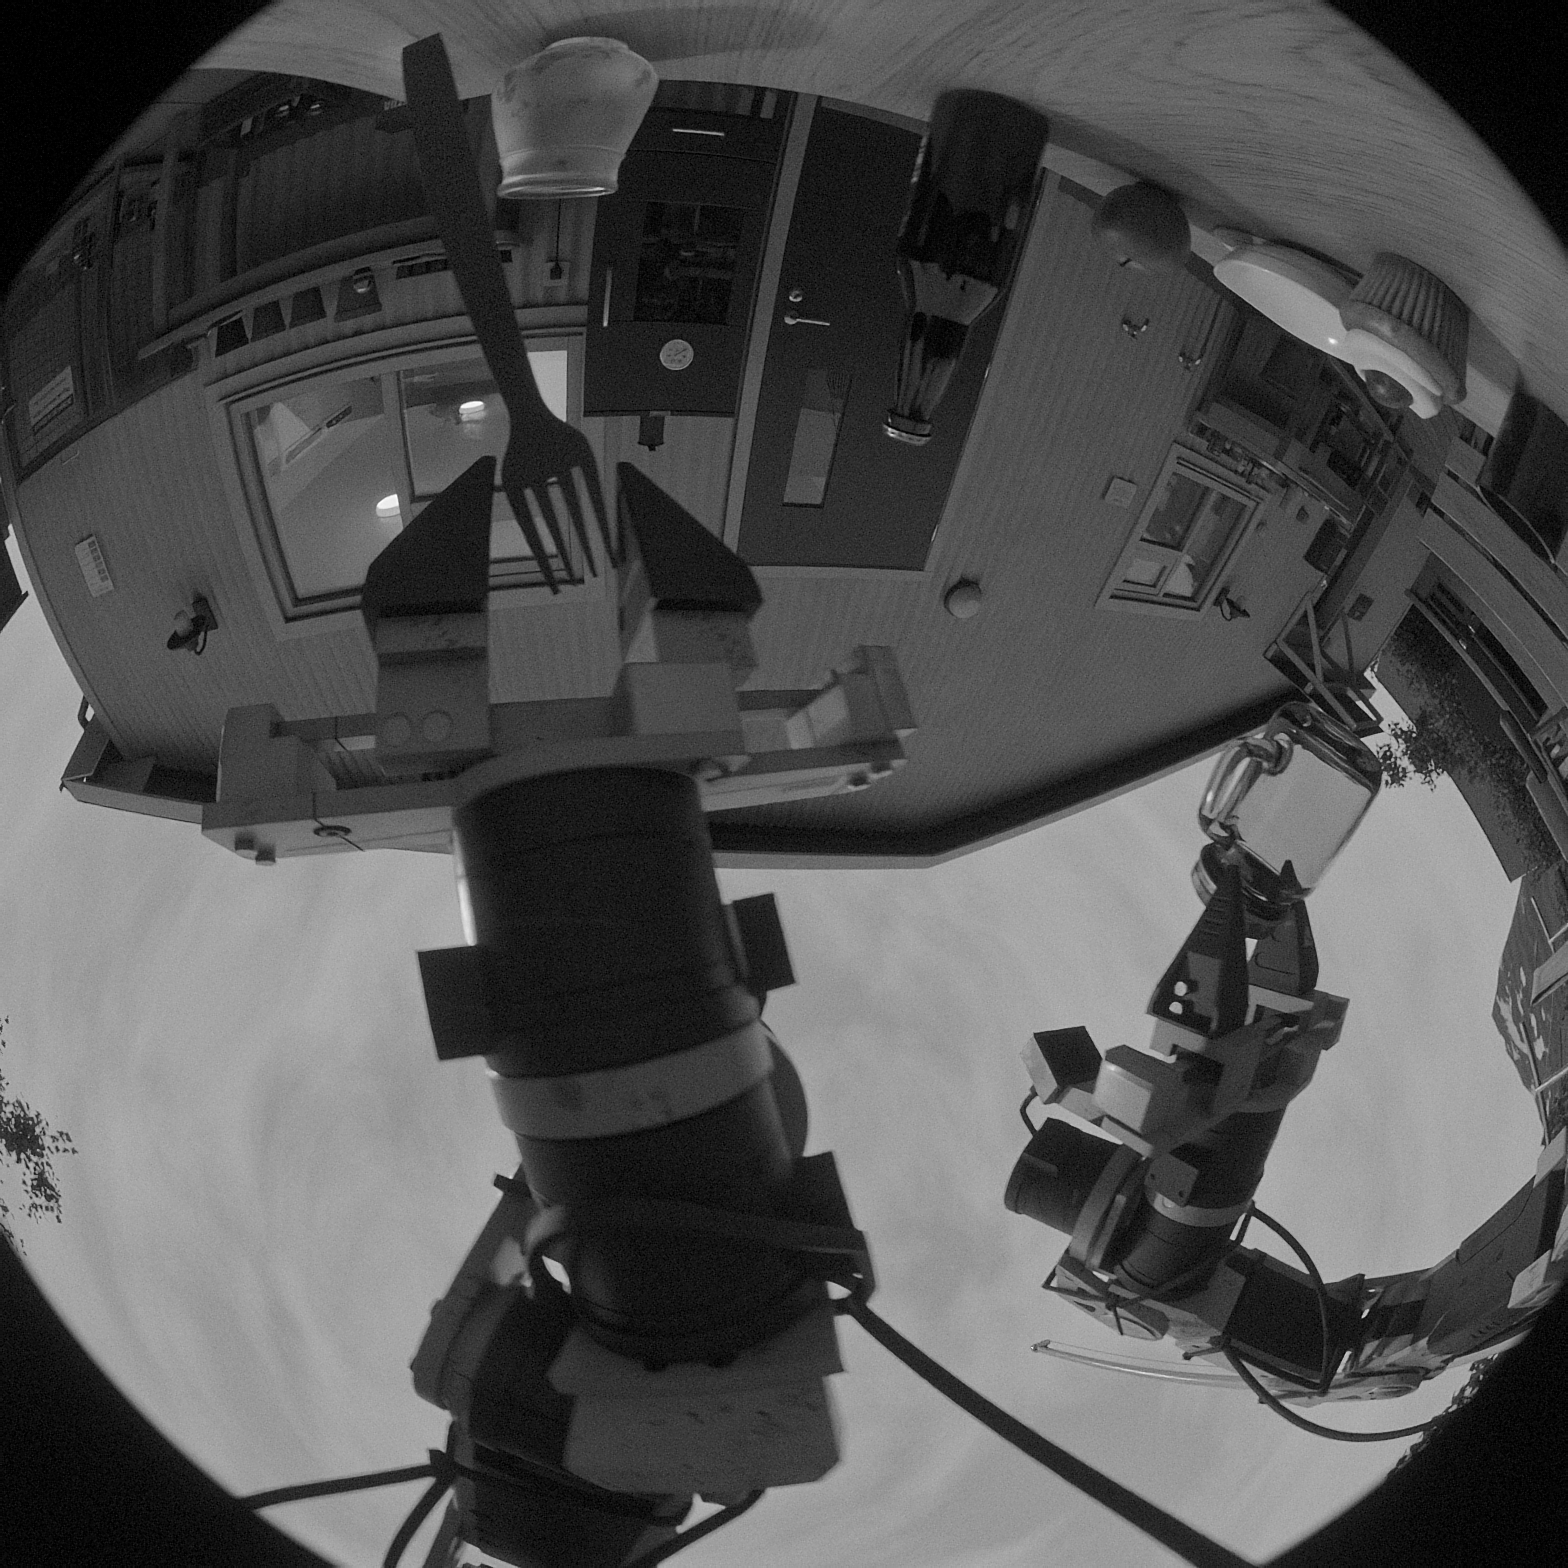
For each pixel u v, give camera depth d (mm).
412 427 4499
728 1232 65
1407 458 1971
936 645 3005
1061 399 1993
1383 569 3693
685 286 1329
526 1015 79
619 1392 53
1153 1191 167
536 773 88
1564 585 174
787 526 2213
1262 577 3289
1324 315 173
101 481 770
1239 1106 146
